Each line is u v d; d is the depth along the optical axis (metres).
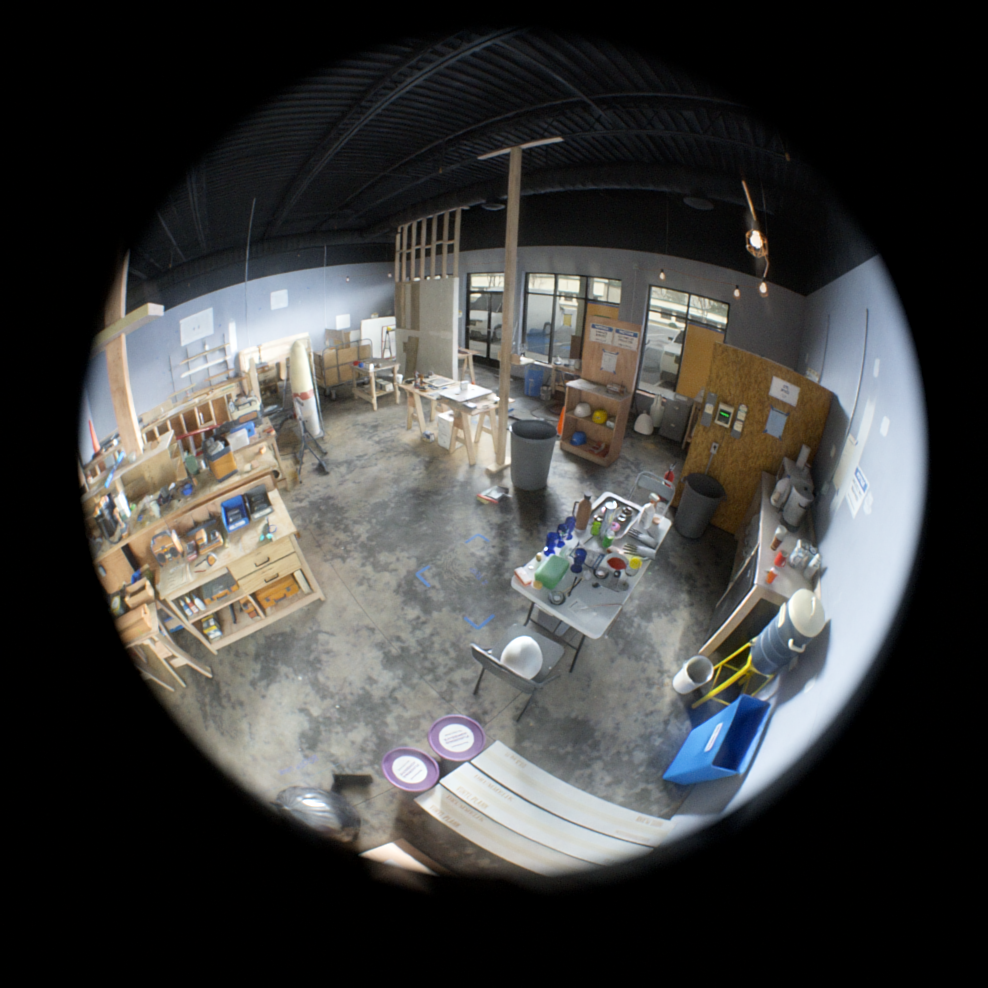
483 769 0.936
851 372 1.299
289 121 1.068
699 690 1.513
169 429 3.321
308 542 2.745
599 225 5.204
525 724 1.479
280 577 1.798
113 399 1.351
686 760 0.889
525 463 3.615
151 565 1.392
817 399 1.931
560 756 1.245
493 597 2.444
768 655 0.989
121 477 1.664
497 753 1.029
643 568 1.805
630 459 4.579
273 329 7.363
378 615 2.169
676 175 1.893
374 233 5.629
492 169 3.910
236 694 1.104
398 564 2.676
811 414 2.030
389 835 0.540
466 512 3.395
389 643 1.960
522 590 1.688
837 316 1.561
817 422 1.991
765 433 2.502
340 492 3.529
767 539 1.702
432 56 0.735
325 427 5.098
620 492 3.824
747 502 2.835
